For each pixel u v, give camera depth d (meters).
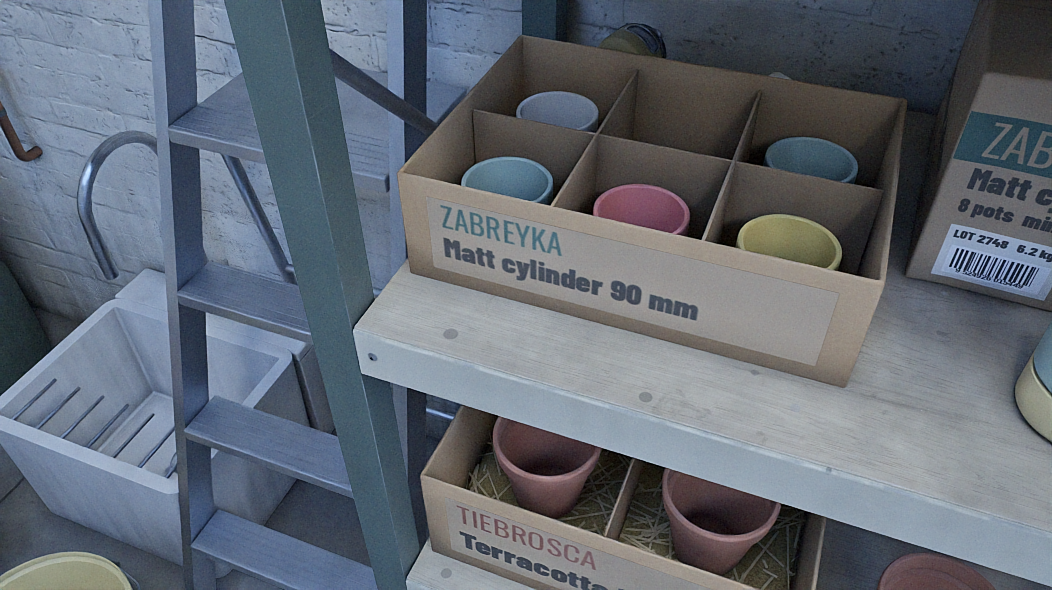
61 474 1.666
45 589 1.525
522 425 1.108
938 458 0.659
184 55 1.154
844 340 0.680
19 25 1.620
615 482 1.152
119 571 1.473
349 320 0.771
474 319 0.782
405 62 1.000
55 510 1.835
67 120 1.754
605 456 1.187
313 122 0.638
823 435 0.677
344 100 1.207
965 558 0.658
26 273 2.248
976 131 0.701
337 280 0.739
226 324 1.842
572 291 0.761
